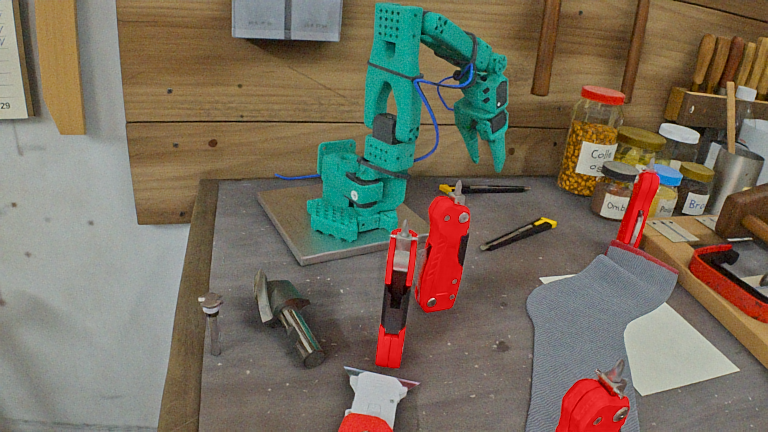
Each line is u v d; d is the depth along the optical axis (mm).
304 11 591
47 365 803
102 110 648
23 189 663
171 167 688
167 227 750
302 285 488
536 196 751
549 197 752
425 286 451
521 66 756
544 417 358
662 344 450
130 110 639
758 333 441
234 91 665
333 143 592
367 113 557
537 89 718
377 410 338
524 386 391
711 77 820
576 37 757
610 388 237
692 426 360
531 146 827
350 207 587
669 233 625
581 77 792
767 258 638
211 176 710
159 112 651
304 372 383
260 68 660
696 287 527
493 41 726
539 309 482
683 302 521
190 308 441
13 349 772
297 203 623
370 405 342
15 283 722
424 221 613
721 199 742
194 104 659
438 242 433
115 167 688
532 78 771
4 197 660
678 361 429
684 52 821
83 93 631
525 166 842
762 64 831
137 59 612
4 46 560
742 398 390
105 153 675
